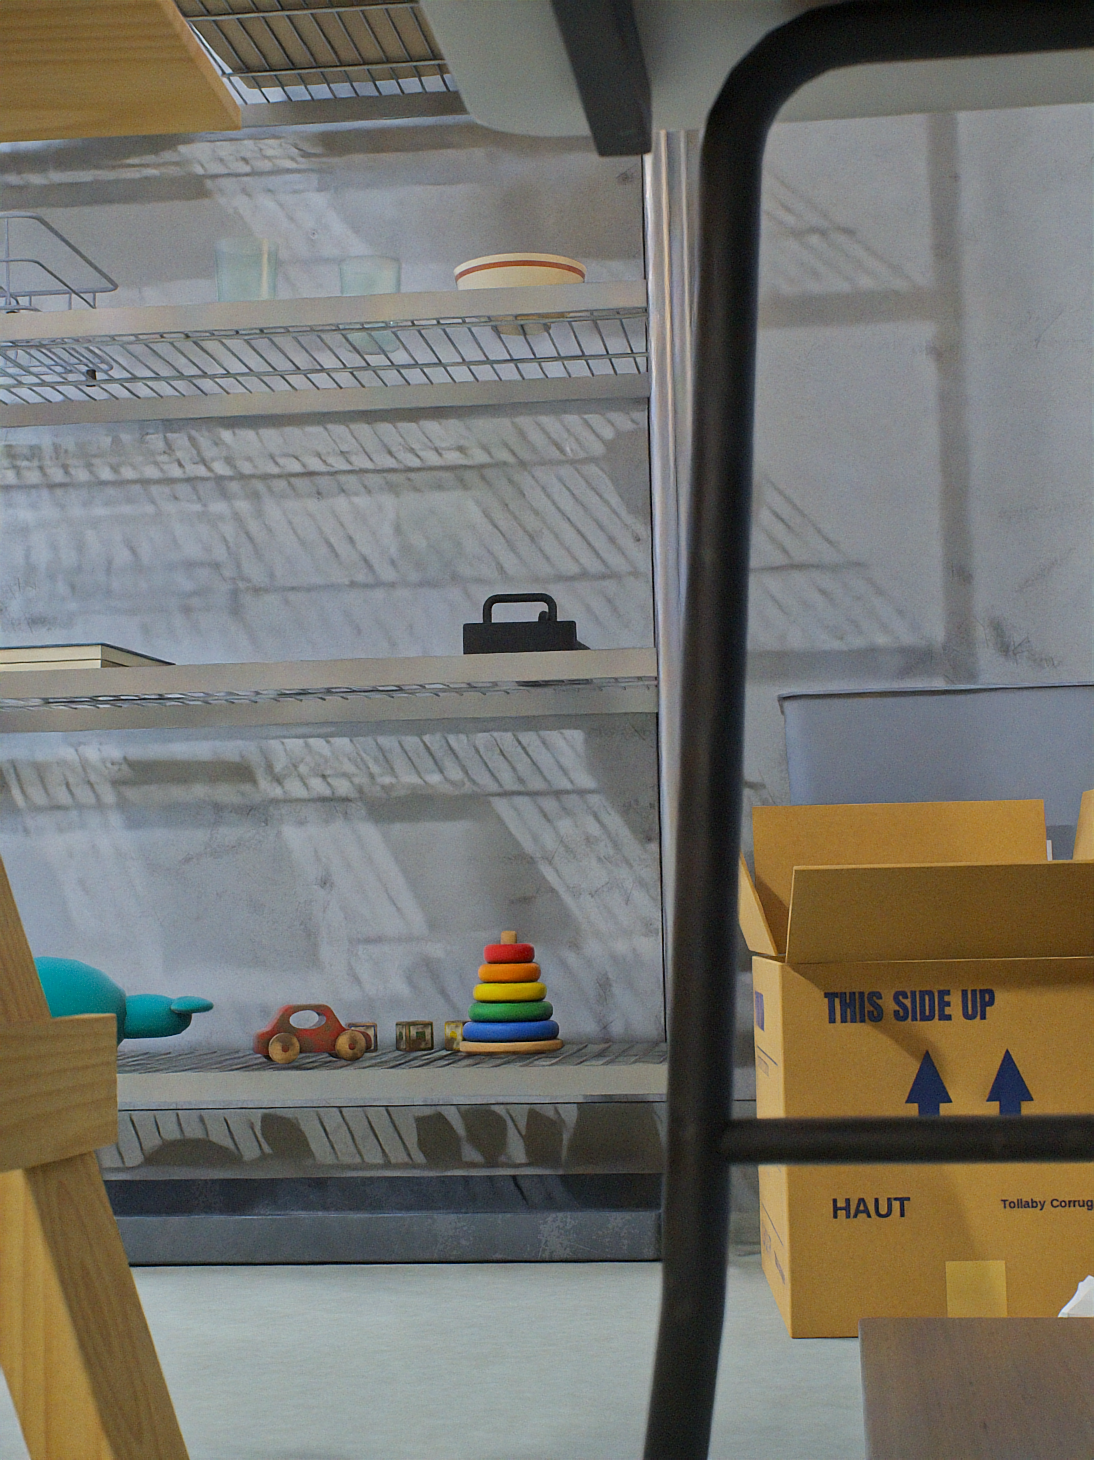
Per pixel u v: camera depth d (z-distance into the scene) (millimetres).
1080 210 2865
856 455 2875
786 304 2898
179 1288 2330
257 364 2970
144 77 1179
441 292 2497
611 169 2936
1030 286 2866
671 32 958
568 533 2909
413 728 2914
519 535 2916
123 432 2984
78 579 2976
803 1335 1970
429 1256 2449
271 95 2993
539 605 2907
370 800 2914
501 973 2663
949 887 1891
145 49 1142
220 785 2937
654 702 2860
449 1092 2435
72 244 2735
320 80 2904
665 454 2450
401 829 2907
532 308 2484
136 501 2975
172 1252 2480
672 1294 894
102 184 3010
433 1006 2886
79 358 2856
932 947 1970
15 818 2964
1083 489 2841
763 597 2875
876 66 1002
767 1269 2274
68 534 2982
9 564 2988
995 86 1031
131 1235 2487
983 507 2853
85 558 2977
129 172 3007
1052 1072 1980
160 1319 2148
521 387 2907
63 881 2951
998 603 2843
